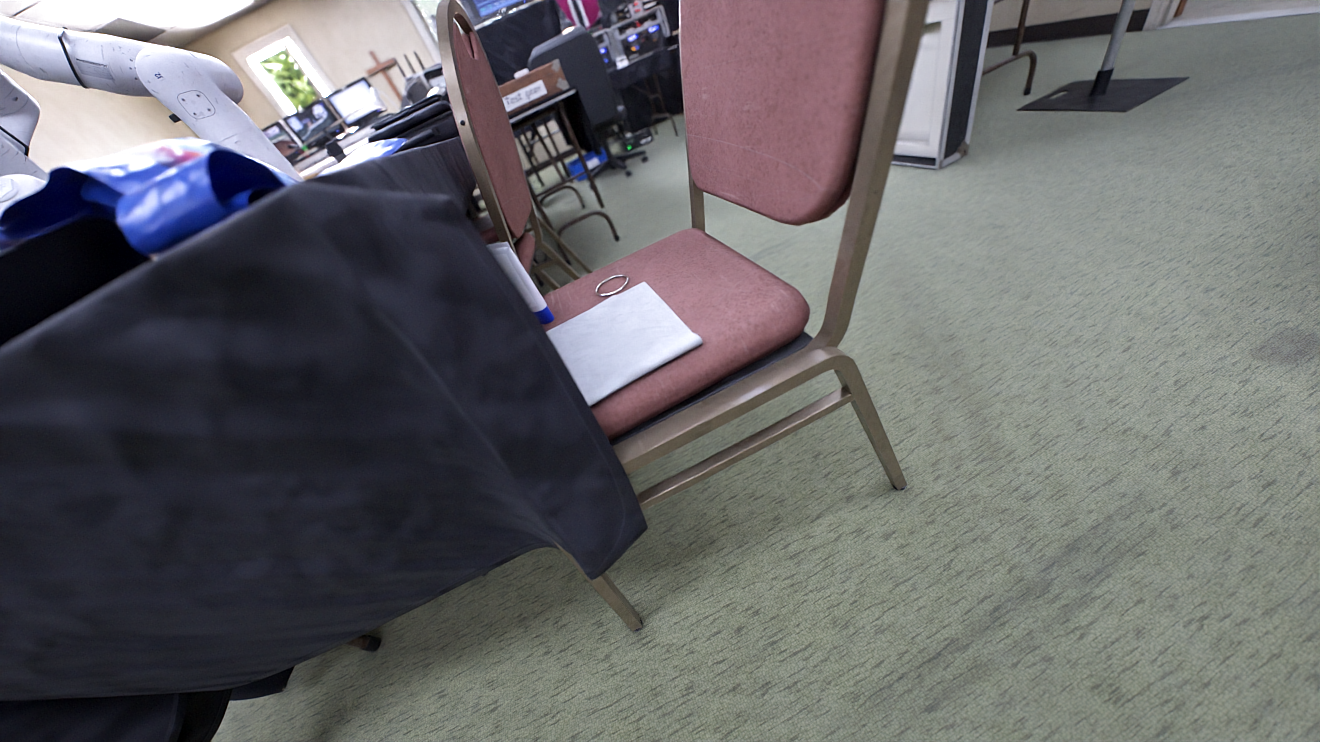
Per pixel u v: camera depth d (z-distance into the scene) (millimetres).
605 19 3838
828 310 389
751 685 517
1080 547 491
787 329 396
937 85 1300
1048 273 860
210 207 210
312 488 297
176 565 291
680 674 556
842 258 348
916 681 459
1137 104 1260
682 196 2210
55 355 187
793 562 617
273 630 378
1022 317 799
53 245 270
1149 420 567
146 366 207
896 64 242
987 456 624
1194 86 1226
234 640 367
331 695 709
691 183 632
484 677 645
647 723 524
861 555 588
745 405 381
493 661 661
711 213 1859
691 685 541
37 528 232
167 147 275
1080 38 1990
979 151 1409
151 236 202
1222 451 501
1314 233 677
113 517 249
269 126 3217
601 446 354
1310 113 922
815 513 663
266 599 349
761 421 851
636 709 541
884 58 248
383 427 297
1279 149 870
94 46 525
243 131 646
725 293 447
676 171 2677
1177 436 536
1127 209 915
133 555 272
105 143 2668
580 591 706
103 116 2737
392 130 1124
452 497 367
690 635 591
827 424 786
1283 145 875
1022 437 624
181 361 212
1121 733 364
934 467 644
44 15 2254
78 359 192
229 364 224
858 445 727
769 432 433
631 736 518
